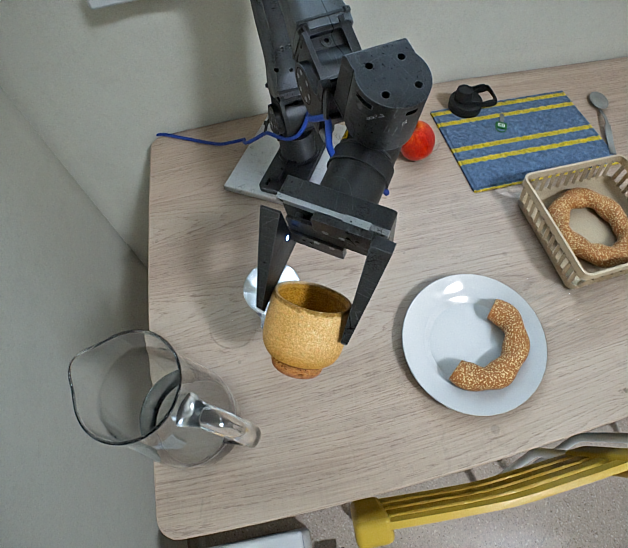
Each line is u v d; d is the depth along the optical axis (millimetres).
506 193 684
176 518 462
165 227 682
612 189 667
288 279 524
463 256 626
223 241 661
